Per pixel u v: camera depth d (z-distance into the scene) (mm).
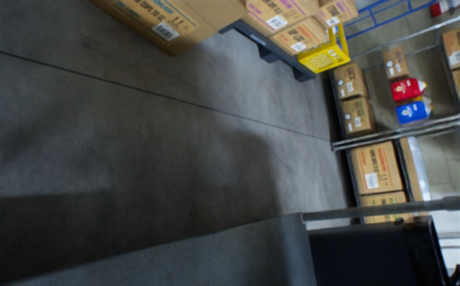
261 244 1048
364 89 2812
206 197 1258
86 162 873
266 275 1031
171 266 719
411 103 2475
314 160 2366
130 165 992
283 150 1954
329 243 1378
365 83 2934
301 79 2427
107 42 1025
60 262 761
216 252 856
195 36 1162
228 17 1072
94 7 1014
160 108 1158
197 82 1381
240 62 1751
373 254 1264
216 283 828
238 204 1428
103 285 579
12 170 721
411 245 1174
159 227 1031
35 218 738
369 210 1185
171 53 1257
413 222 1208
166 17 1068
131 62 1092
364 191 2604
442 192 2635
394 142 2832
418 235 1159
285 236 1197
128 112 1033
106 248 865
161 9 1033
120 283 608
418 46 2821
